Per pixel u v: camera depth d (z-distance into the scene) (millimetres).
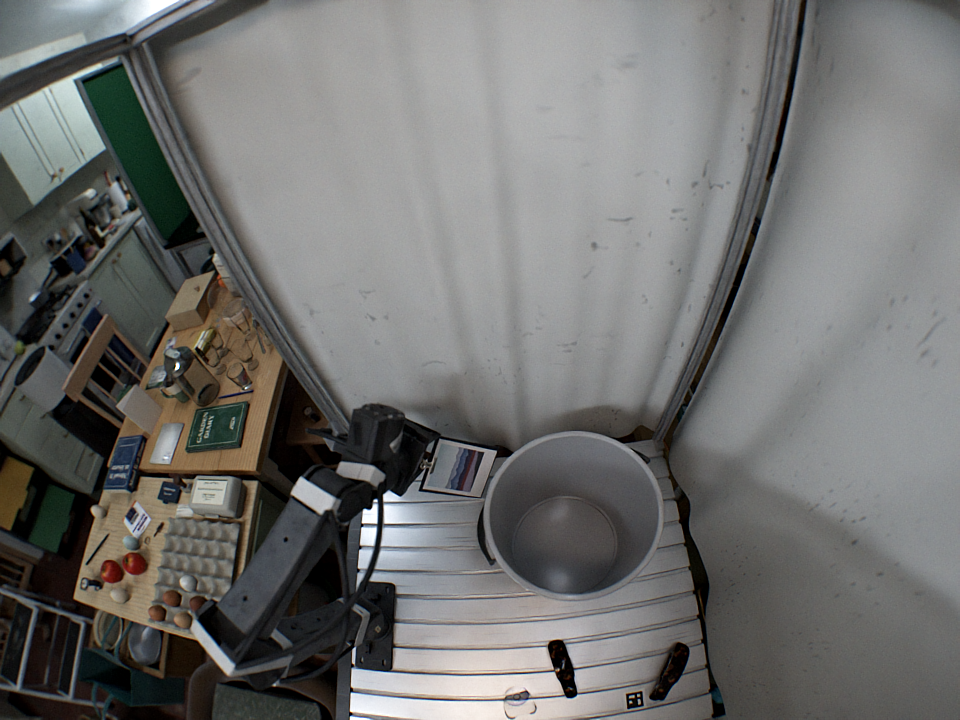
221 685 965
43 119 1385
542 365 695
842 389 311
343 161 417
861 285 283
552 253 520
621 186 448
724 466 611
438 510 833
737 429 556
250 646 294
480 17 303
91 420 1316
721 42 303
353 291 563
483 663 602
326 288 560
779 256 402
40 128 1378
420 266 533
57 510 1336
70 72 183
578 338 644
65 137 1597
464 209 473
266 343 1238
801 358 395
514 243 511
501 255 512
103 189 2267
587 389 757
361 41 317
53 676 888
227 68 317
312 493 424
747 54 312
